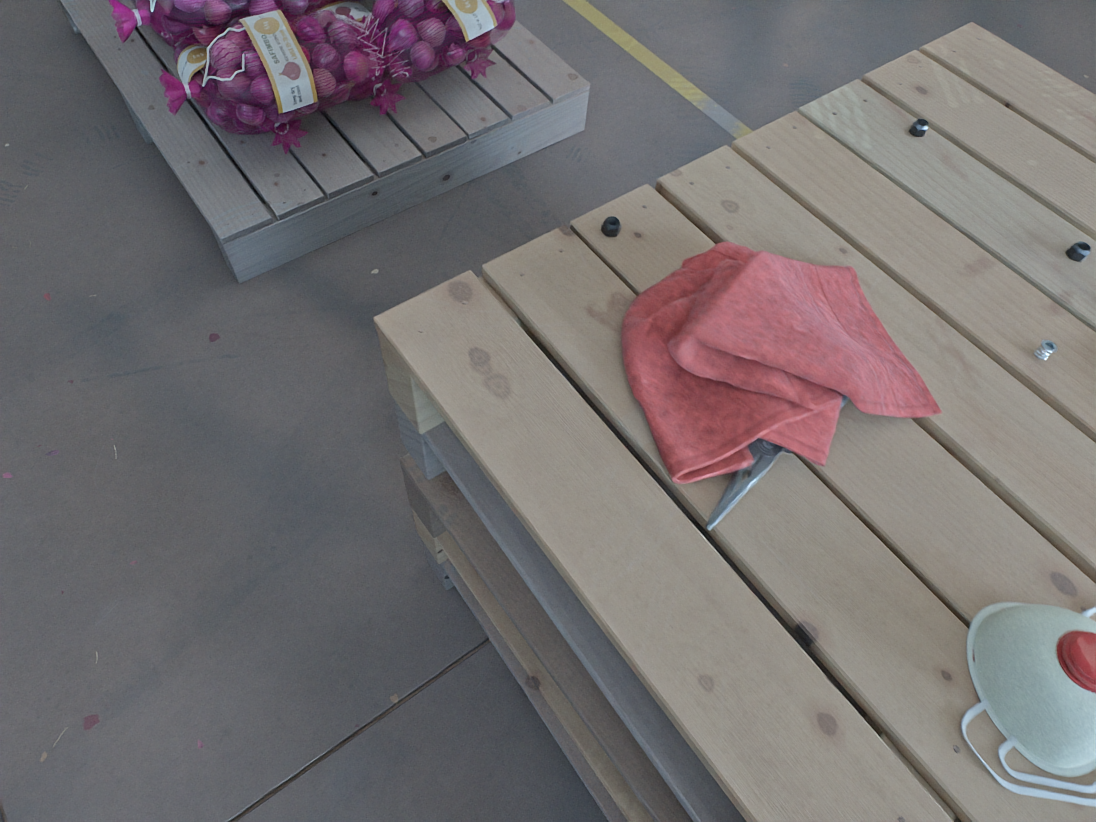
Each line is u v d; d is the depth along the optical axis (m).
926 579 0.638
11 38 2.145
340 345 1.618
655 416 0.692
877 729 0.615
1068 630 0.562
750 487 0.662
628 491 0.666
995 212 0.884
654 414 0.693
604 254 0.820
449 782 1.174
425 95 1.865
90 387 1.532
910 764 0.573
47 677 1.230
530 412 0.706
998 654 0.576
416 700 1.237
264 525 1.389
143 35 1.970
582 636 0.737
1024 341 0.780
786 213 0.867
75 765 1.163
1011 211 0.886
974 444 0.709
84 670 1.238
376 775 1.175
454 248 1.785
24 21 2.192
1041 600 0.628
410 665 1.267
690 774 0.675
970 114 0.982
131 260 1.720
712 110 2.112
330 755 1.187
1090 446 0.714
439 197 1.876
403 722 1.218
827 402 0.668
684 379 0.715
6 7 2.225
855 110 0.978
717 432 0.681
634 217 0.852
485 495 0.814
